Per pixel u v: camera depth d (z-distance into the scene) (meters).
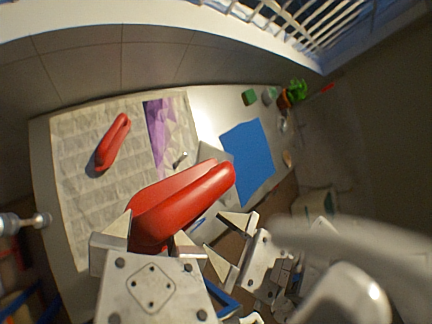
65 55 0.223
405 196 1.174
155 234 0.115
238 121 0.756
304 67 0.956
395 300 0.064
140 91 0.503
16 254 0.442
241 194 0.672
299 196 2.419
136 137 0.463
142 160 0.461
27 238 0.562
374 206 1.552
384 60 1.177
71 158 0.331
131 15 0.268
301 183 2.546
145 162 0.466
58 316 0.564
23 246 0.511
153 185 0.163
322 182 2.216
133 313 0.052
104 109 0.413
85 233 0.319
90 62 0.283
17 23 0.117
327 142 2.049
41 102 0.261
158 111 0.525
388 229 1.381
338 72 1.456
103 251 0.078
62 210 0.292
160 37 0.343
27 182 0.505
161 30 0.325
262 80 0.915
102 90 0.389
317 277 0.093
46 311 0.309
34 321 0.405
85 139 0.364
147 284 0.069
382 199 1.449
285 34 0.833
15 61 0.141
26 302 0.409
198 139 0.601
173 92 0.576
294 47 0.880
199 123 0.619
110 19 0.238
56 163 0.301
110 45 0.282
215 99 0.697
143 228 0.116
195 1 0.399
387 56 1.135
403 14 0.621
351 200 1.843
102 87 0.378
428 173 0.904
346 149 1.822
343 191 1.938
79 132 0.356
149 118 0.500
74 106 0.355
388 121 1.283
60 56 0.216
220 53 0.516
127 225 0.110
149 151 0.480
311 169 2.347
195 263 0.098
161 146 0.508
